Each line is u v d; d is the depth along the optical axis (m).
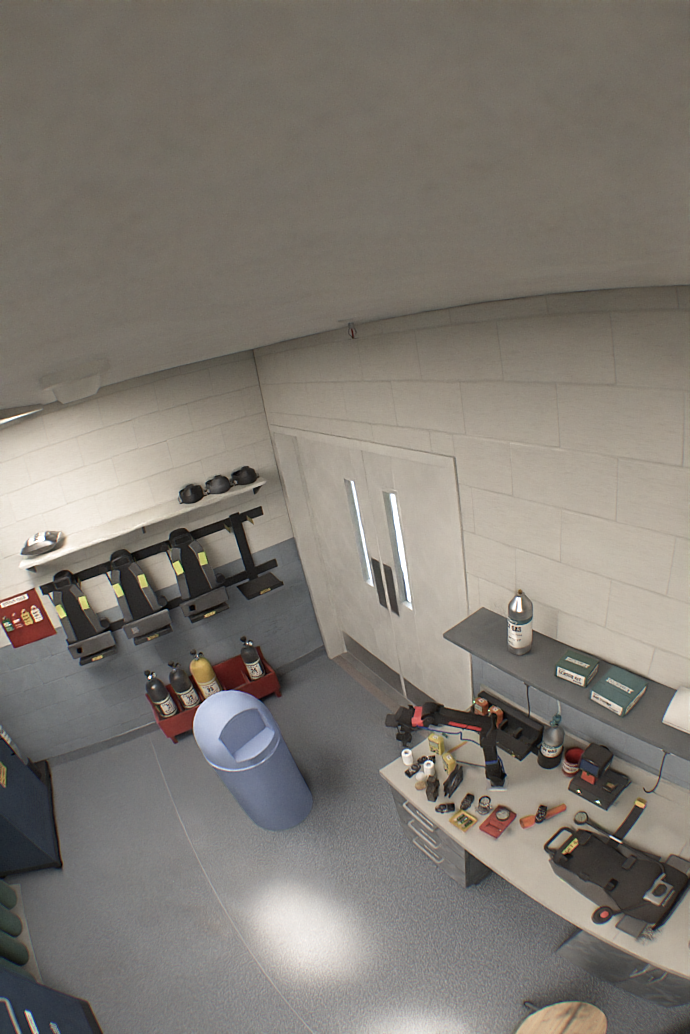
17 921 0.807
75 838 1.728
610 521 1.199
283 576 3.475
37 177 0.063
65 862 1.496
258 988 0.912
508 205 0.182
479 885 1.510
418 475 2.185
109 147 0.066
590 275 0.586
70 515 2.464
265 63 0.054
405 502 2.346
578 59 0.054
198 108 0.064
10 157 0.050
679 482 0.976
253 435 3.175
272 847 1.907
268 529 3.347
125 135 0.064
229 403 3.034
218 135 0.078
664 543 1.052
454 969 1.007
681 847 0.849
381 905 1.476
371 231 0.213
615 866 0.884
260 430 3.201
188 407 2.866
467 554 1.805
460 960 1.057
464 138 0.102
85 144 0.060
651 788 1.160
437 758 1.669
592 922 0.711
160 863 1.695
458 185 0.148
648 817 1.051
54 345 0.306
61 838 1.689
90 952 0.861
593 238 0.273
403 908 1.442
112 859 1.641
